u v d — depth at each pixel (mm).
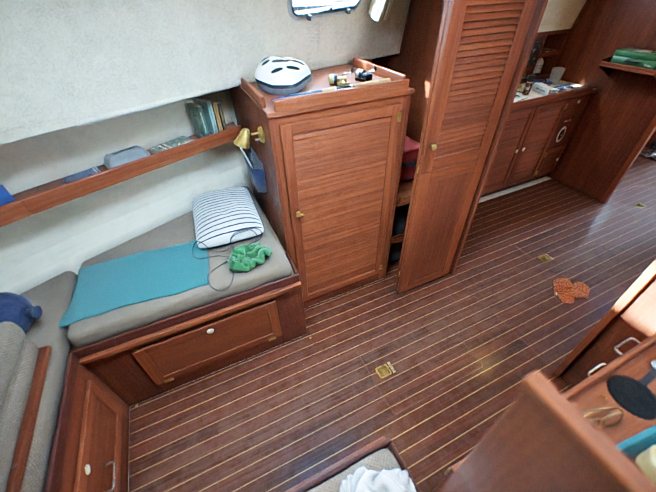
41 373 1122
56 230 1529
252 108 1460
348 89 1317
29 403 1040
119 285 1469
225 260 1588
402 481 843
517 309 2049
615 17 2491
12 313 1198
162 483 1383
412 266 2031
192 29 1273
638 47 2422
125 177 1461
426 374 1731
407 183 2043
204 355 1630
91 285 1474
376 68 1510
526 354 1808
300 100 1257
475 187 1807
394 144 1582
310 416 1580
